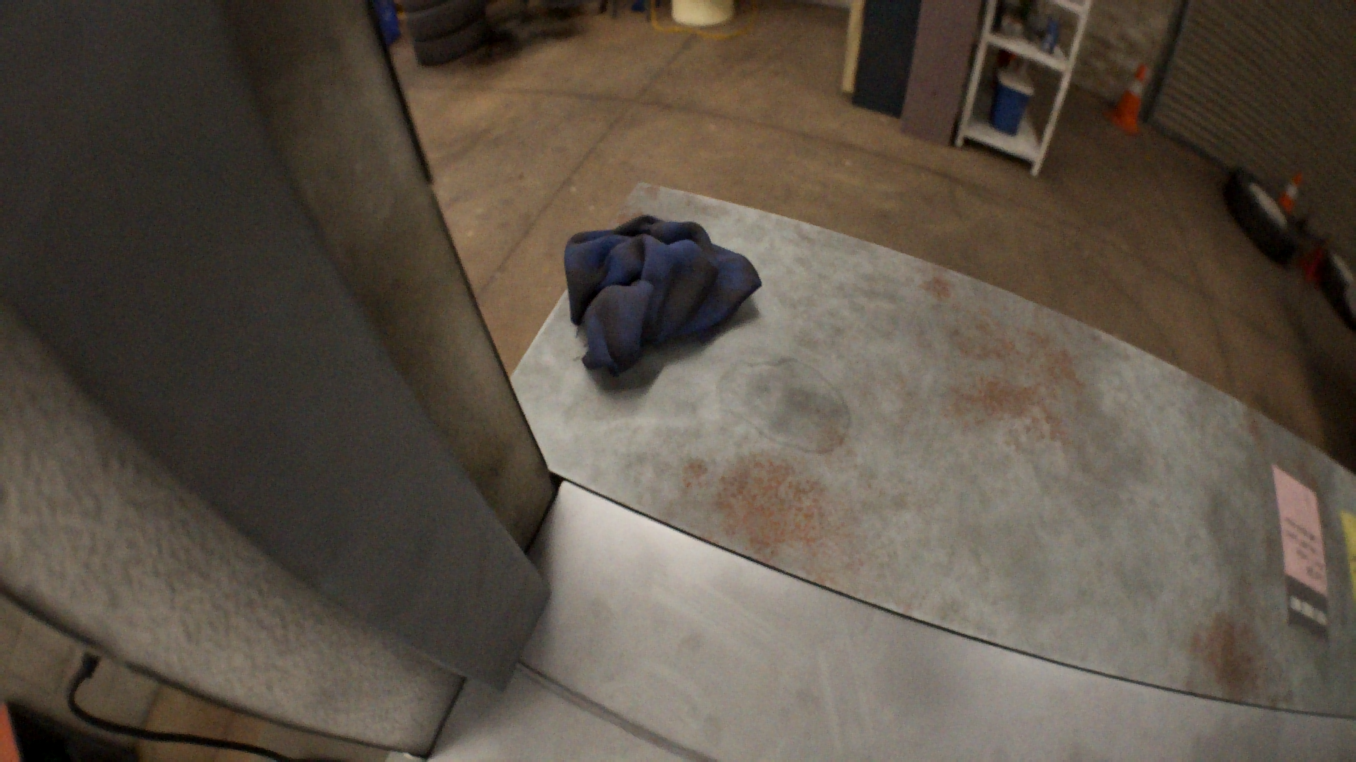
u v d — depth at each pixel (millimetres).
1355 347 1331
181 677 112
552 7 3632
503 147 2528
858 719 267
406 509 177
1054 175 2188
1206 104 2163
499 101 2850
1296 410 1246
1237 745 176
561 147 2463
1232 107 2009
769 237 495
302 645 168
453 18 3126
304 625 169
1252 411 326
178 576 112
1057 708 244
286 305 112
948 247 1903
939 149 2299
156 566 104
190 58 68
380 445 157
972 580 303
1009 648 277
